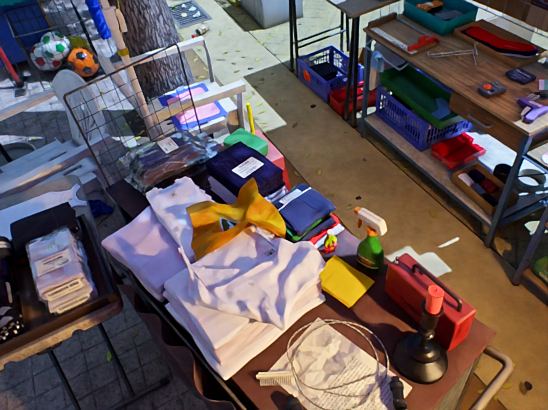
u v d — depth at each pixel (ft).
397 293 4.329
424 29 8.124
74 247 5.102
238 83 8.038
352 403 3.867
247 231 4.560
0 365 4.820
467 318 3.818
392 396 3.879
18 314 4.953
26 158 8.327
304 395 3.921
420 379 3.896
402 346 4.063
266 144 7.558
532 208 7.708
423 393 3.877
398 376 3.894
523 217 8.210
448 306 3.876
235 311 3.848
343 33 12.113
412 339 3.949
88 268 5.236
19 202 6.339
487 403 3.903
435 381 3.906
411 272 4.126
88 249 5.637
